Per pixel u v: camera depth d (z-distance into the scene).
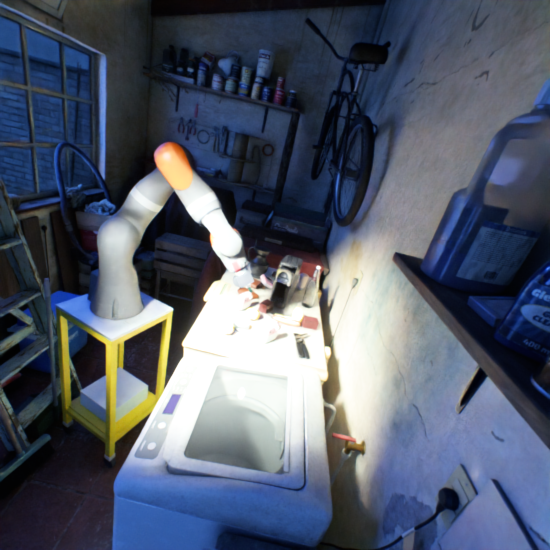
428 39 1.474
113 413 1.509
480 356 0.373
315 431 0.957
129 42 2.832
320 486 0.802
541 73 0.676
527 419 0.294
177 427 0.896
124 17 2.684
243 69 3.018
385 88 2.109
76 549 1.339
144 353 2.514
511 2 0.858
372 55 1.804
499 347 0.382
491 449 0.565
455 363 0.719
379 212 1.576
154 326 2.867
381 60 1.821
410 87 1.567
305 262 2.473
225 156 3.227
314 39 3.052
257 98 3.110
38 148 3.749
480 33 0.989
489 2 0.981
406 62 1.752
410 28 1.847
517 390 0.312
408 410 0.865
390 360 1.052
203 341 1.362
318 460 0.869
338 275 2.152
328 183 3.565
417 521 0.715
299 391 1.092
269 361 1.226
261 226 2.833
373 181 1.835
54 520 1.412
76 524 1.416
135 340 2.632
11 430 1.457
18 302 1.575
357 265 1.742
